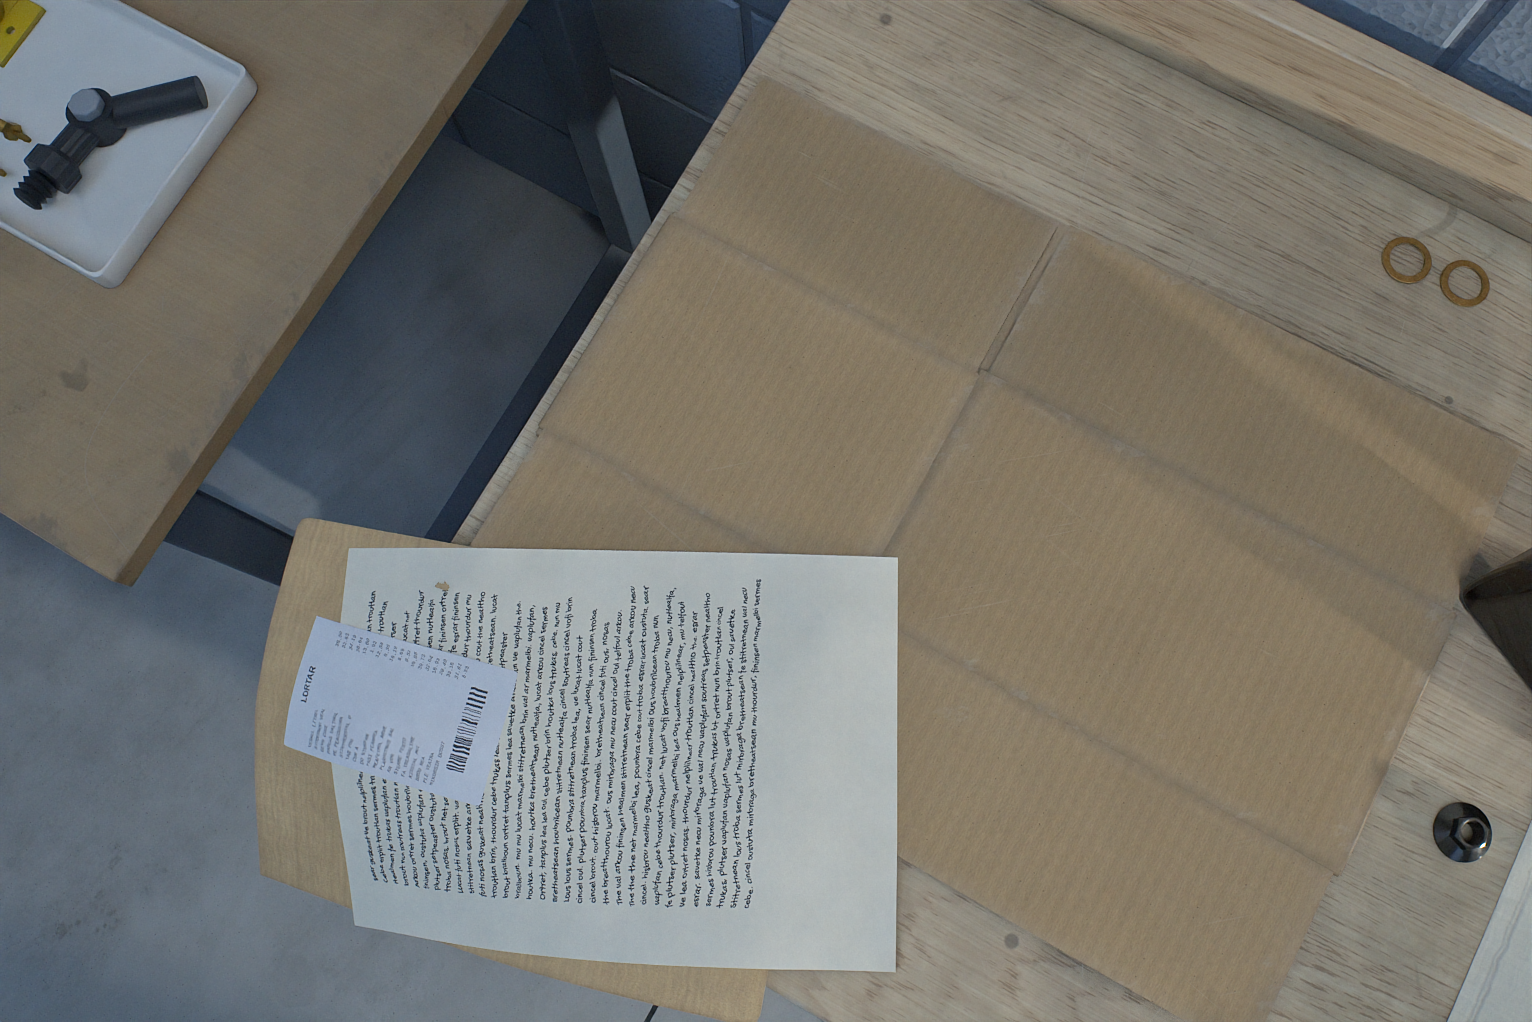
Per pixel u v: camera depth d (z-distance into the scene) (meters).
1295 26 0.714
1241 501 0.728
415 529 1.654
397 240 1.744
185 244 0.884
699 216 0.770
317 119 0.904
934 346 0.750
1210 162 0.783
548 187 1.738
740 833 0.686
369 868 0.719
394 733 0.701
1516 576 0.666
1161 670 0.706
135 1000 1.526
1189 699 0.703
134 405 0.858
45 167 0.858
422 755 0.699
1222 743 0.697
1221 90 0.790
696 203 0.772
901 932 0.684
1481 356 0.753
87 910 1.550
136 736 1.597
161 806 1.578
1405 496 0.727
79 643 1.624
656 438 0.739
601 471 0.735
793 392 0.744
